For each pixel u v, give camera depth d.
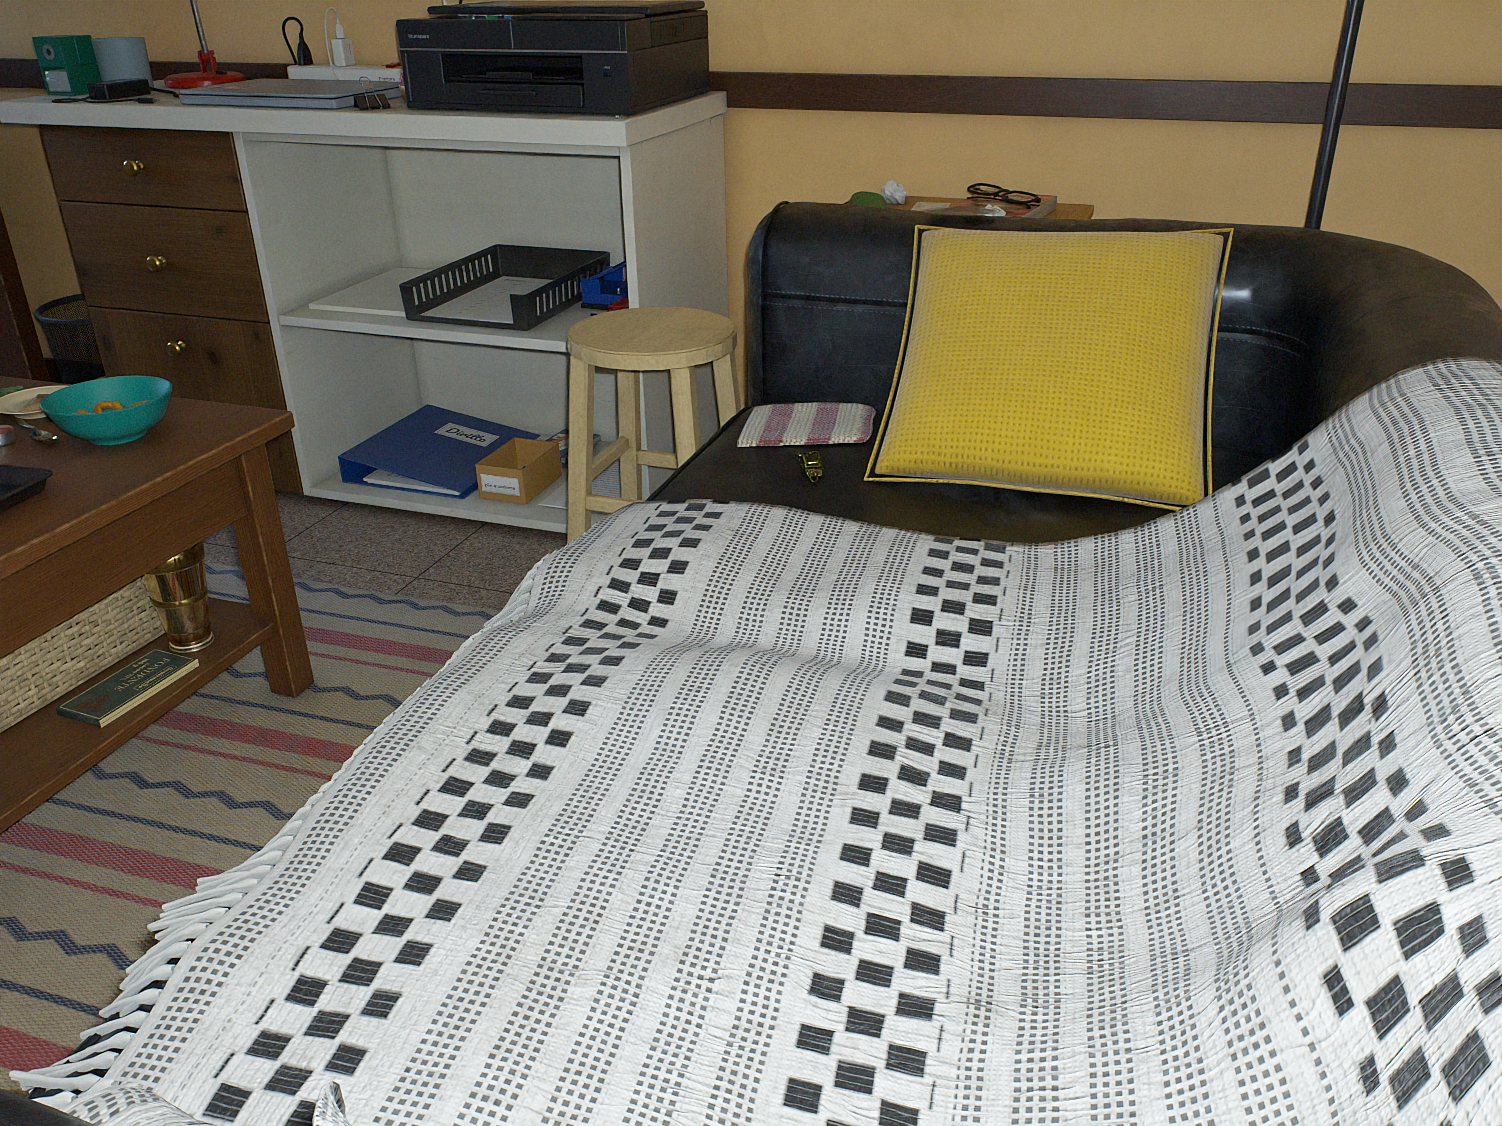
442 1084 0.620
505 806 0.835
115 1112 0.573
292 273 2.233
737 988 0.690
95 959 1.303
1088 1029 0.635
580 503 1.866
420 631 1.923
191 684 1.561
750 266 1.654
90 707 1.488
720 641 1.079
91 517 1.328
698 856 0.786
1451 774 0.561
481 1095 0.614
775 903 0.746
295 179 2.207
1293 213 1.971
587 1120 0.608
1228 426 1.507
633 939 0.719
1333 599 0.799
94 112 2.112
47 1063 1.181
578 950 0.710
